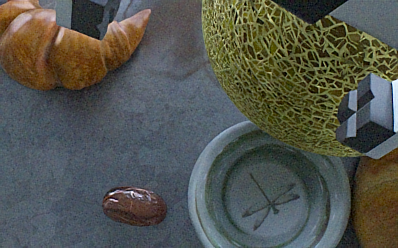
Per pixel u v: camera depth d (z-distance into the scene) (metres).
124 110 0.286
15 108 0.319
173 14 0.295
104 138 0.284
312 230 0.209
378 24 0.061
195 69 0.276
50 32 0.273
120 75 0.296
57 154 0.293
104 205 0.247
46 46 0.273
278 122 0.160
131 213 0.238
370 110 0.094
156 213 0.237
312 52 0.129
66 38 0.265
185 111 0.270
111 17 0.119
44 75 0.279
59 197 0.282
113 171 0.274
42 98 0.313
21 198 0.292
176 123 0.269
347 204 0.195
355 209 0.194
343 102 0.112
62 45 0.264
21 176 0.298
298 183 0.222
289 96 0.144
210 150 0.234
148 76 0.287
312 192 0.217
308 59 0.131
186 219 0.247
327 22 0.123
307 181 0.220
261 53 0.145
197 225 0.221
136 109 0.283
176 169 0.260
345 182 0.200
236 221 0.228
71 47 0.262
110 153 0.279
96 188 0.275
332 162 0.208
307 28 0.128
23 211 0.288
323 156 0.213
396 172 0.179
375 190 0.185
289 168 0.227
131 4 0.312
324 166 0.214
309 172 0.221
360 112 0.099
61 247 0.270
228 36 0.160
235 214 0.229
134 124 0.280
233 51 0.159
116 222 0.262
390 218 0.172
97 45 0.264
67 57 0.263
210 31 0.176
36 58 0.271
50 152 0.296
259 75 0.151
